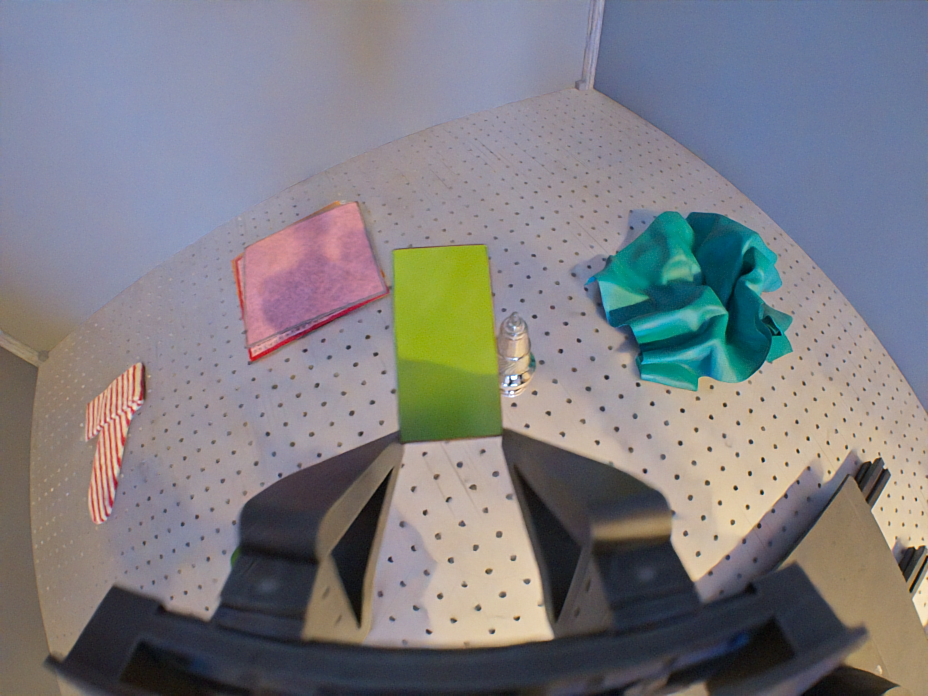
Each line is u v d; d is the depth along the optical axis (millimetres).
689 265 393
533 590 284
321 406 379
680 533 290
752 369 317
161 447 368
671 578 57
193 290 480
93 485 339
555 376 374
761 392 342
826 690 143
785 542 266
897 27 137
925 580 192
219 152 446
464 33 477
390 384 385
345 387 387
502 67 560
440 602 285
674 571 58
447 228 480
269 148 489
